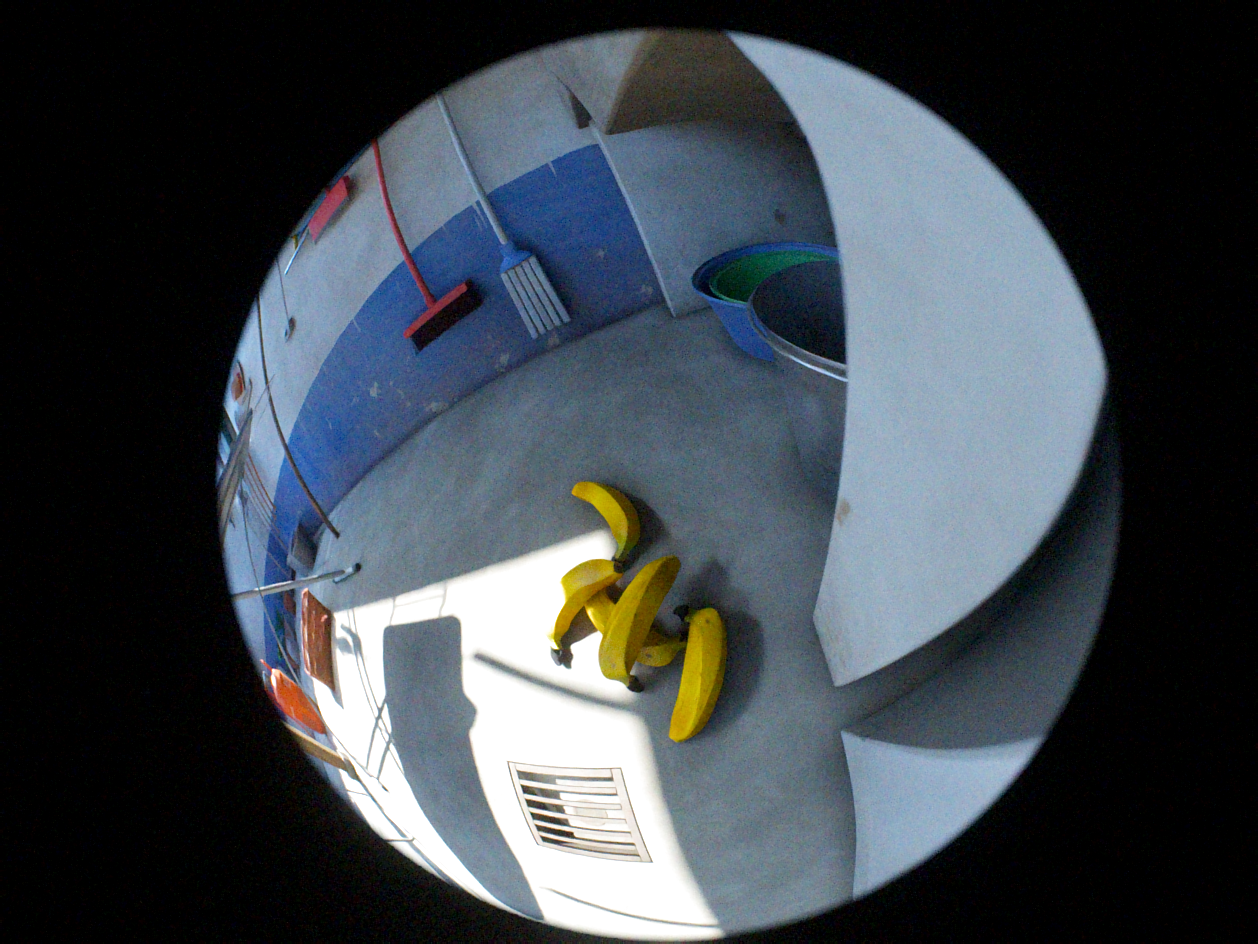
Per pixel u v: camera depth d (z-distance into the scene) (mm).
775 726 315
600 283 903
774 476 517
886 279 65
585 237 778
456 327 868
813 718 306
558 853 207
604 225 762
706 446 590
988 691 69
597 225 757
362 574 725
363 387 857
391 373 881
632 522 498
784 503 486
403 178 290
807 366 265
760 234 727
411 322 783
